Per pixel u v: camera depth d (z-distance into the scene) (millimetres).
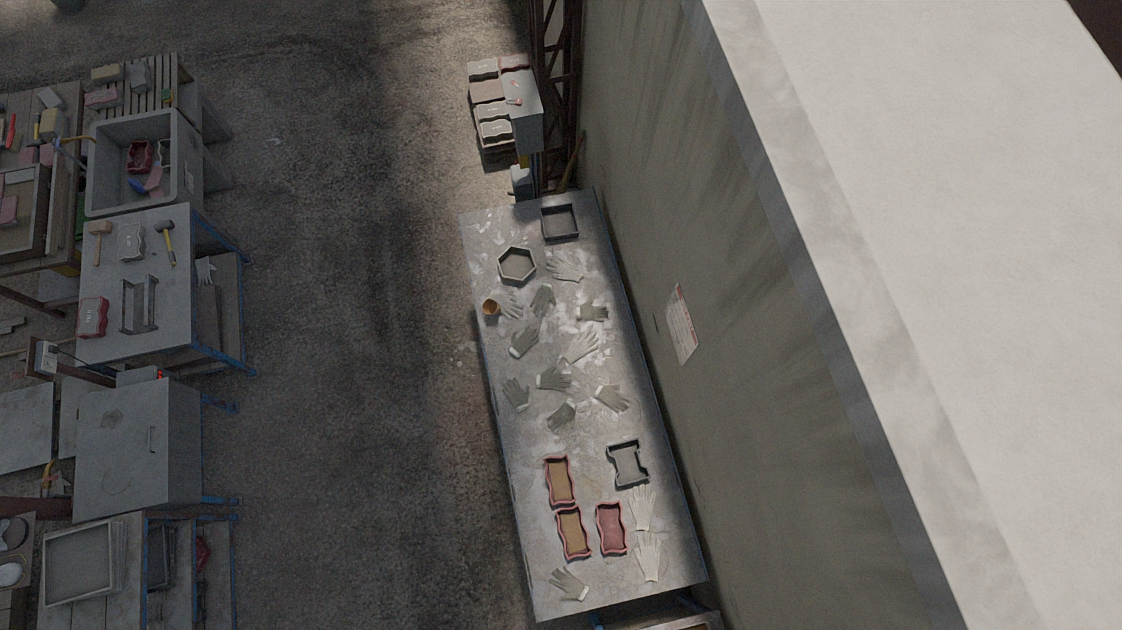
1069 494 1146
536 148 3314
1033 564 1104
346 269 4362
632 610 3533
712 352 2217
